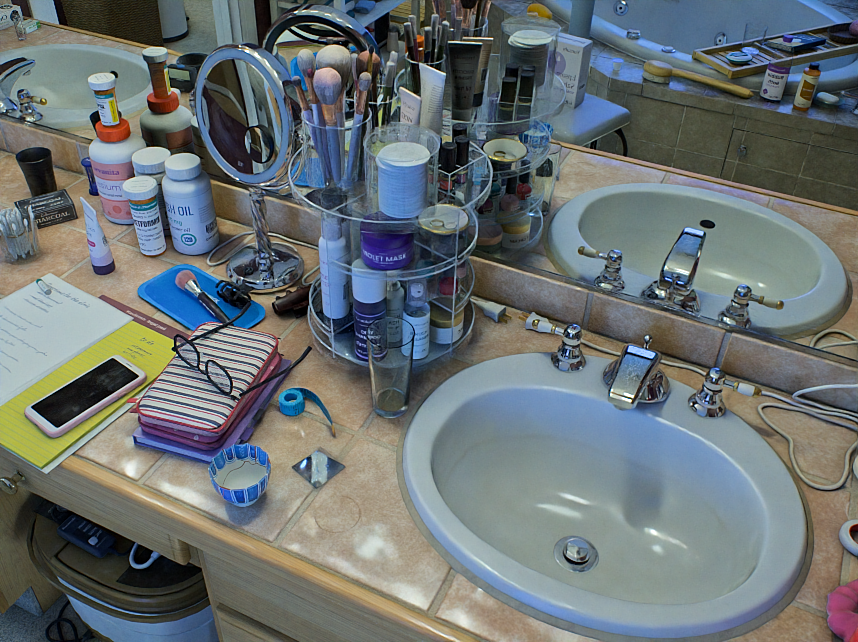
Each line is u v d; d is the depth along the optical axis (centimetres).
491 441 124.1
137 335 129.3
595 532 119.3
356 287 114.4
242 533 102.0
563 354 123.0
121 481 107.8
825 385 115.1
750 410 120.5
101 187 150.4
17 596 173.4
